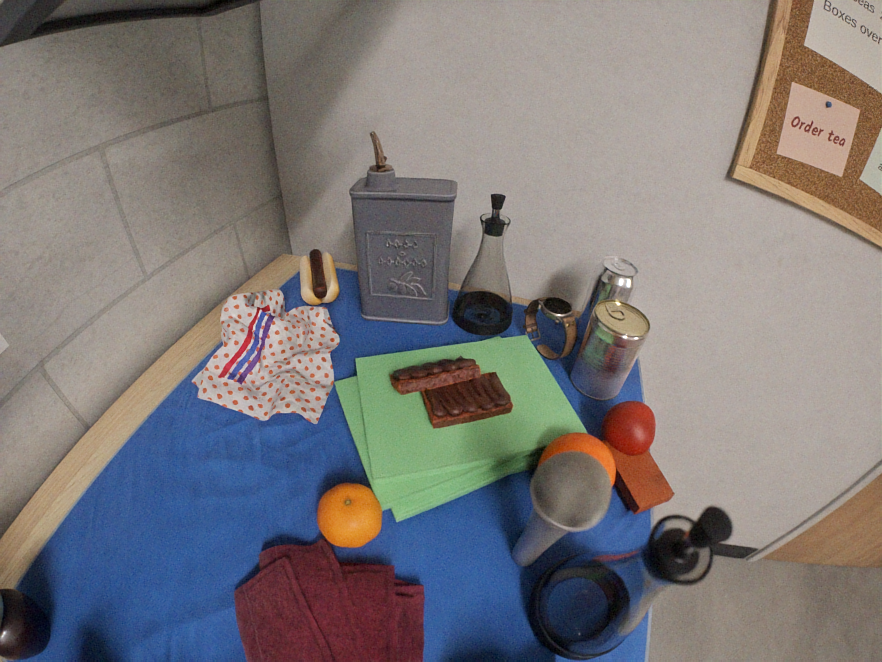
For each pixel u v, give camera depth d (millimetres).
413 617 257
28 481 298
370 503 300
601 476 200
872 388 474
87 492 315
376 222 451
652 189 474
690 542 144
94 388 395
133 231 405
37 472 312
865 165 281
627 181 482
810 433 610
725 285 516
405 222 448
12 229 239
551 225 573
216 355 425
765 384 593
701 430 730
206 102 440
